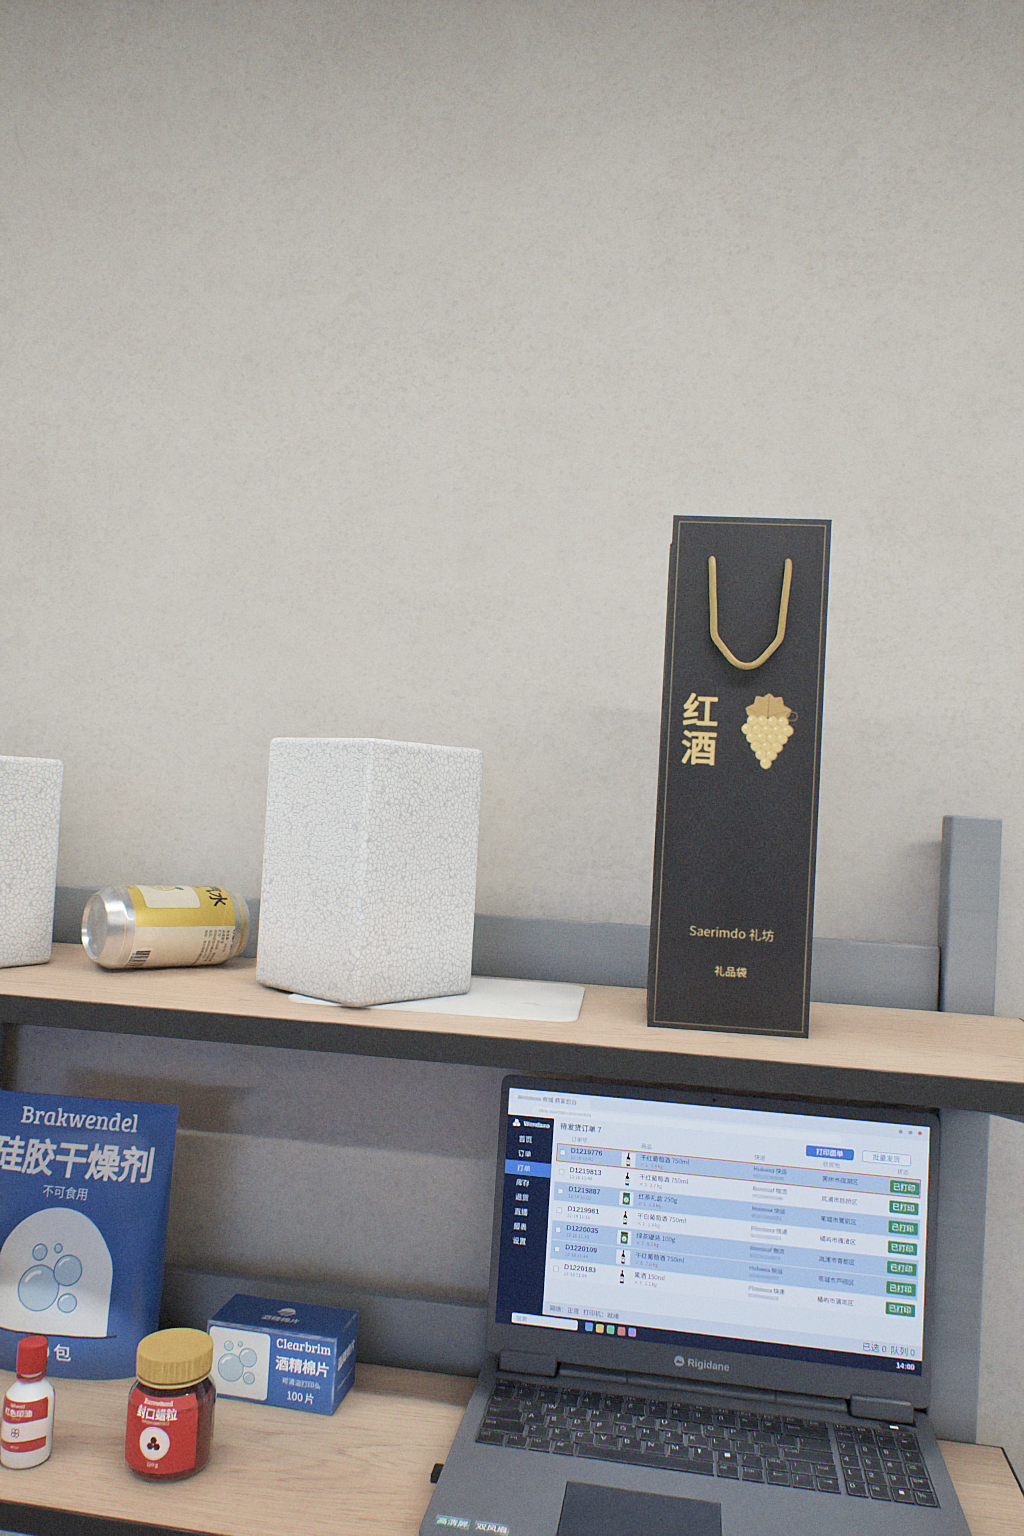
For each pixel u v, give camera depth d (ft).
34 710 3.793
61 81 3.864
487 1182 3.508
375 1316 3.385
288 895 2.840
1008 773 3.324
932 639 3.370
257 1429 2.947
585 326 3.561
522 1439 2.851
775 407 3.464
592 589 3.527
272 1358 3.066
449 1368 3.347
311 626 3.660
